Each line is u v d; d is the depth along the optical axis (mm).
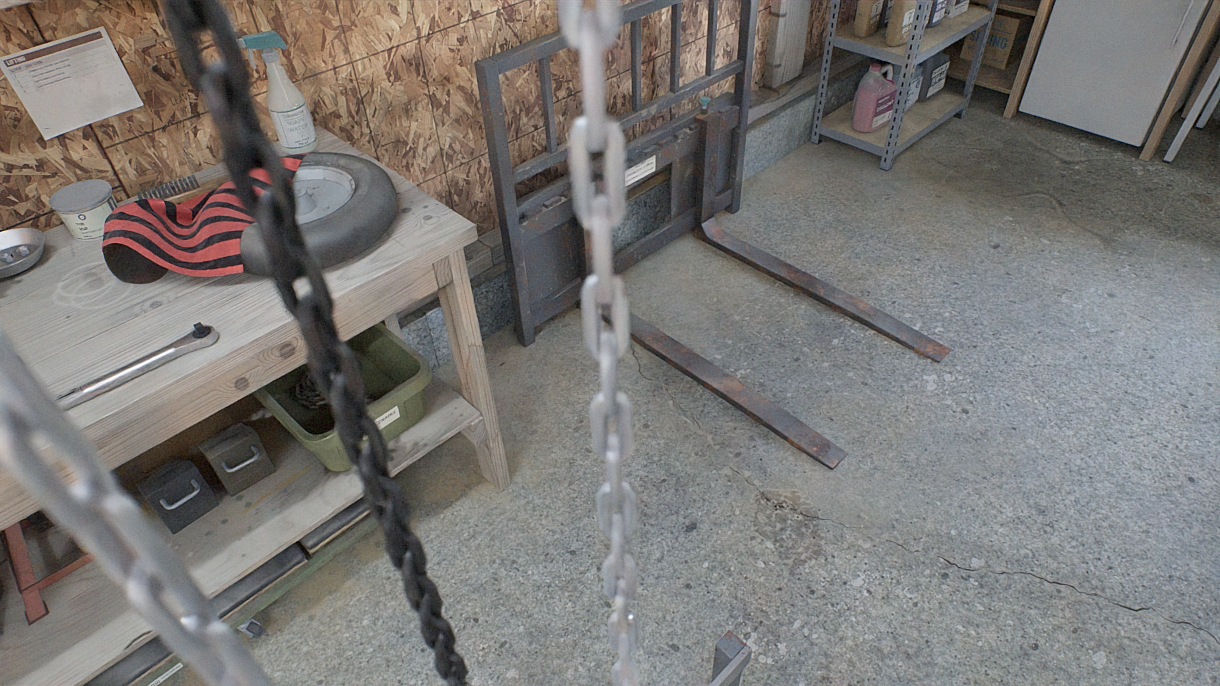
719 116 2718
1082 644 1774
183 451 1873
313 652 1833
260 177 1599
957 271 2817
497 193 2212
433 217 1615
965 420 2288
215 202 1519
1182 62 3137
